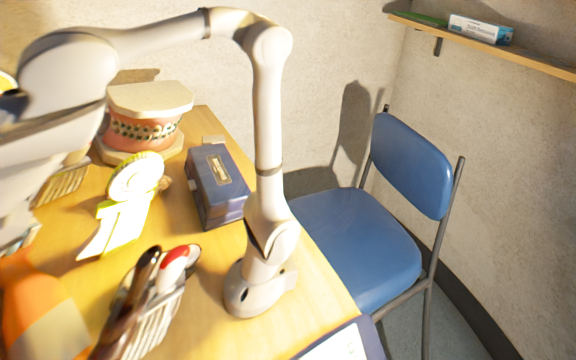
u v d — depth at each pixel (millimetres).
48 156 421
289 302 635
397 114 1925
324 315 628
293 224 623
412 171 1222
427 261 1697
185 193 824
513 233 1433
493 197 1501
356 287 977
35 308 620
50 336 589
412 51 1890
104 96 424
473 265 1542
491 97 1549
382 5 1780
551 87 1378
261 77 556
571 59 1337
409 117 1863
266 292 625
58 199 797
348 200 1310
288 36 558
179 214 766
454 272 1603
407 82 1895
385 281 1014
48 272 677
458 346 1471
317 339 597
